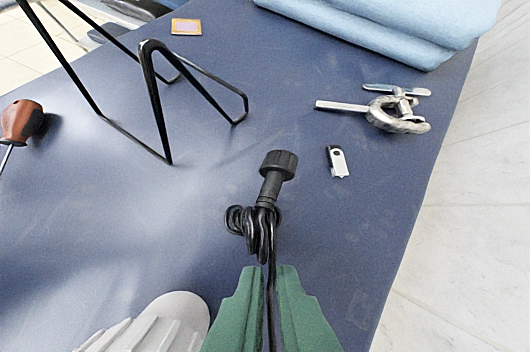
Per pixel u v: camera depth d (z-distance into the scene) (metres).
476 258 0.206
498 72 0.388
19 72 1.160
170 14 0.300
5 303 0.140
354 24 0.278
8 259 0.150
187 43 0.273
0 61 1.180
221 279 0.158
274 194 0.083
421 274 0.243
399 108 0.236
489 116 0.329
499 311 0.167
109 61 0.246
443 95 0.280
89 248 0.159
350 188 0.204
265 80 0.260
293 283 0.073
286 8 0.301
